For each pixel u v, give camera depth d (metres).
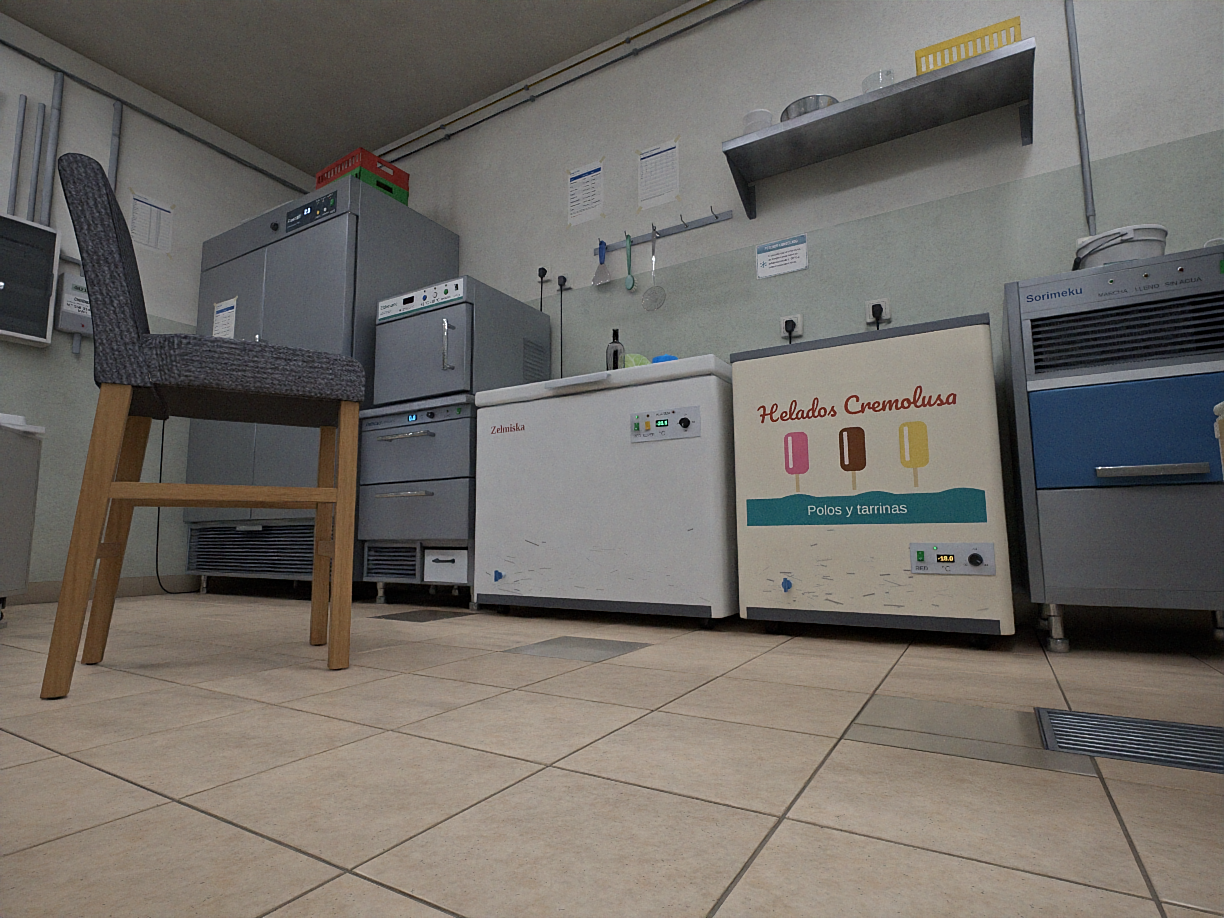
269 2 2.930
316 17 3.016
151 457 3.390
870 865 0.563
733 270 2.695
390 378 2.829
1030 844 0.599
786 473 1.863
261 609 2.640
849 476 1.771
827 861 0.570
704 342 2.732
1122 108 2.048
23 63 3.036
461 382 2.599
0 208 2.928
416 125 3.811
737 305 2.670
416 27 3.079
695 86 2.879
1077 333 1.622
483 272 3.456
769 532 1.873
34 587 2.941
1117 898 0.510
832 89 2.549
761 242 2.642
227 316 3.404
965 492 1.622
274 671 1.404
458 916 0.495
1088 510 1.540
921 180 2.342
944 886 0.529
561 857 0.580
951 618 1.608
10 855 0.591
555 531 2.239
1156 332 1.538
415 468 2.667
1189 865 0.559
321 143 3.978
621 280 2.985
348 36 3.132
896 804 0.690
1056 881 0.535
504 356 2.820
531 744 0.897
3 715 1.065
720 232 2.744
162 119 3.522
